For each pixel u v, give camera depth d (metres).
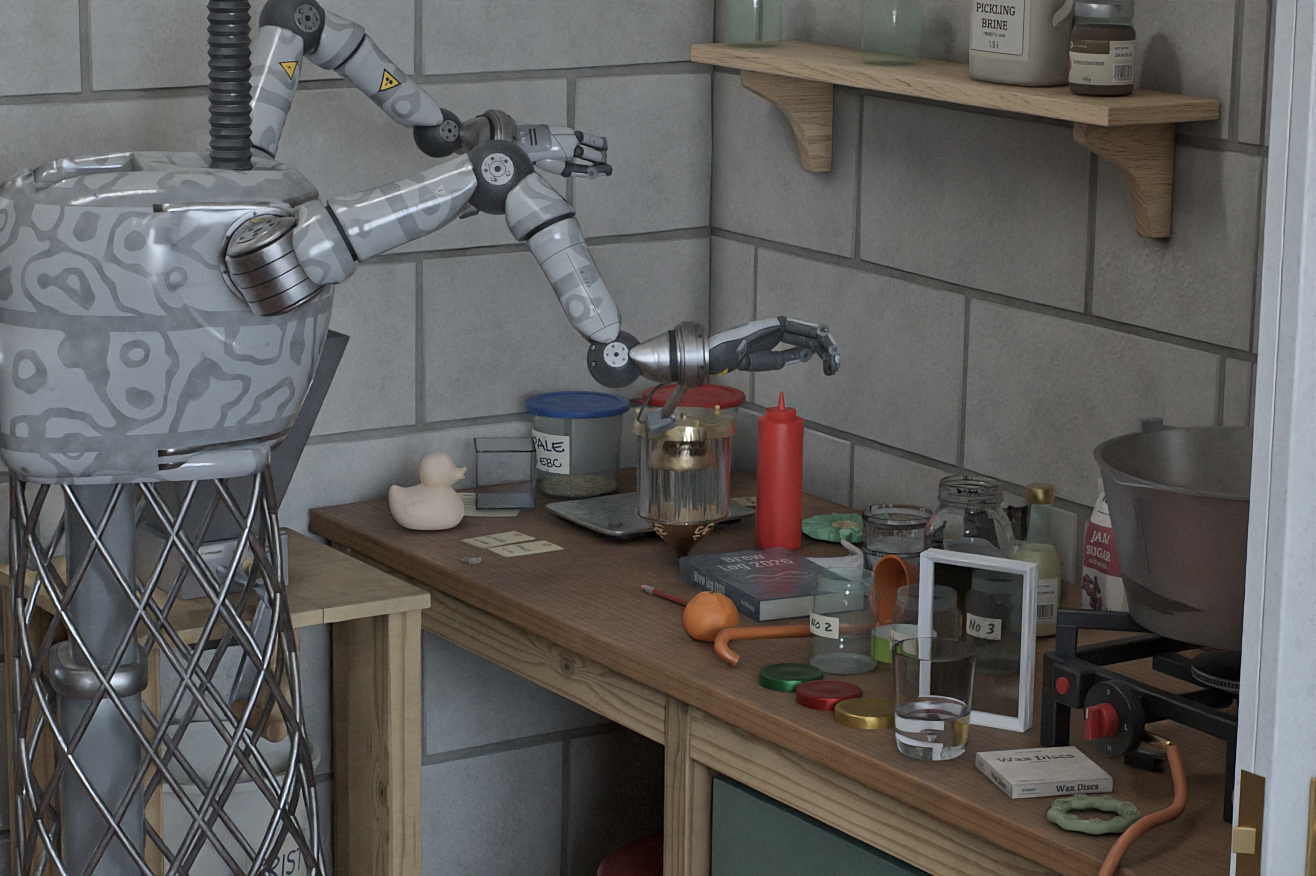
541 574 3.699
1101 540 3.509
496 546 3.827
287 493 4.013
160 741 3.192
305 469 4.021
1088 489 3.690
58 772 3.185
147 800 3.453
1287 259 2.189
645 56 4.185
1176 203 3.514
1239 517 2.847
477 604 3.666
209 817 3.478
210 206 3.091
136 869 3.282
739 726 3.228
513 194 3.048
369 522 3.937
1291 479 2.211
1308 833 2.285
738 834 3.332
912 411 3.960
